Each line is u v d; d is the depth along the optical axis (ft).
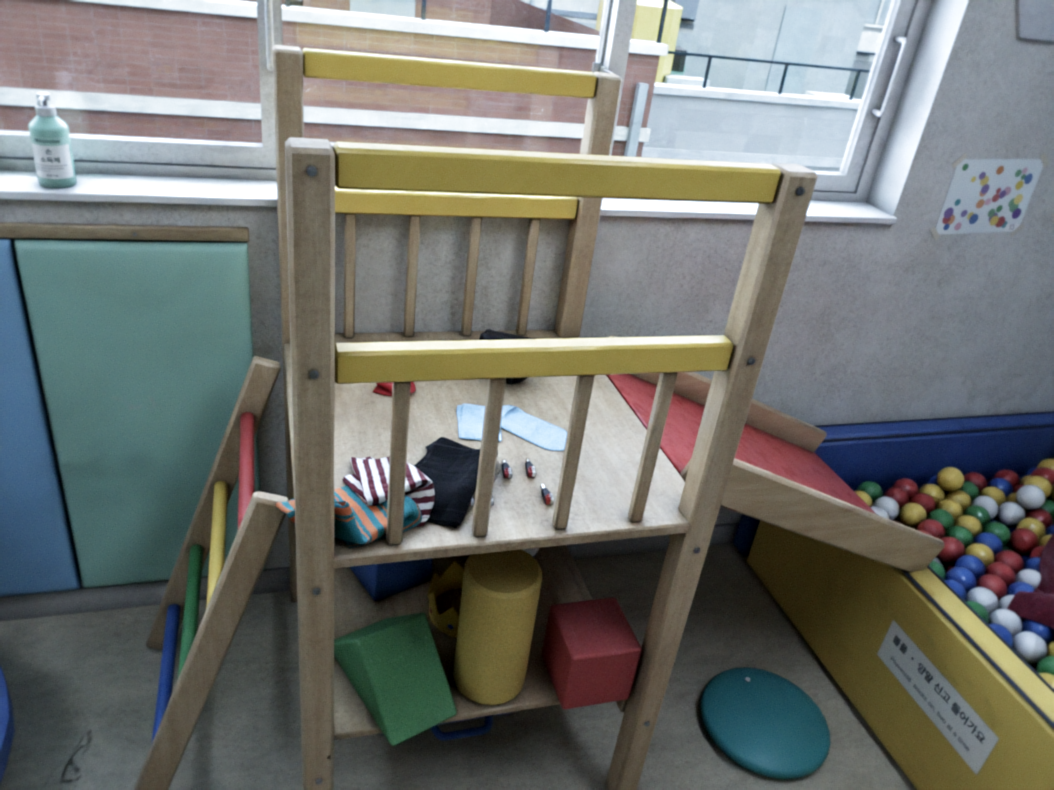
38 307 5.476
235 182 5.821
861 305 7.644
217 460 5.928
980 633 5.803
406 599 6.074
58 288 5.441
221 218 5.635
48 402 5.834
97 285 5.500
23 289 5.405
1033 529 7.773
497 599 4.853
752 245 3.962
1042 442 8.932
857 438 8.095
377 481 4.544
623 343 3.978
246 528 4.393
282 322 5.931
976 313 8.114
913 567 6.301
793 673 7.280
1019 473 9.101
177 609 6.430
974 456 8.727
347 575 6.220
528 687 5.497
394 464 3.957
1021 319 8.334
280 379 6.375
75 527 6.395
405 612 5.959
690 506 4.660
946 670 5.958
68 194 5.232
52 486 6.159
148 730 6.042
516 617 4.952
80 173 5.589
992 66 6.727
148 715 6.151
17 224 5.252
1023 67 6.814
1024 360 8.663
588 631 5.338
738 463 5.215
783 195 3.733
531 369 3.867
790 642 7.610
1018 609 6.680
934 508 7.944
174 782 5.715
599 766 6.225
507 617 4.929
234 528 6.805
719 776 6.272
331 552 4.056
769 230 3.825
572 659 5.139
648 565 8.326
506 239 6.306
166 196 5.404
